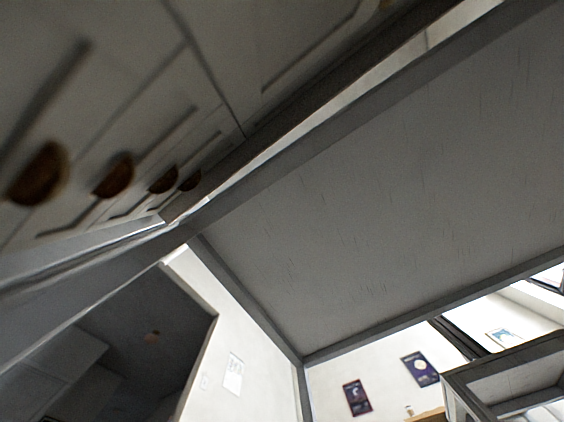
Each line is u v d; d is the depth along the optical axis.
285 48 0.287
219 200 0.491
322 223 0.585
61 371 2.882
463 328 2.553
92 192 0.276
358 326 0.833
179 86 0.208
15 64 0.112
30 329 0.170
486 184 0.555
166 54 0.165
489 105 0.456
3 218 0.206
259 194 0.530
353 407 2.569
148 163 0.315
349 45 0.435
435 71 0.387
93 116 0.172
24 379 2.527
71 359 3.052
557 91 0.448
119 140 0.222
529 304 2.267
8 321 0.160
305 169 0.505
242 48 0.218
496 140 0.497
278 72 0.341
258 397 2.318
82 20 0.109
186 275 2.266
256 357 2.743
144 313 3.293
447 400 0.652
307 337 0.848
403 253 0.658
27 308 0.174
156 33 0.144
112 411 4.782
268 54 0.274
